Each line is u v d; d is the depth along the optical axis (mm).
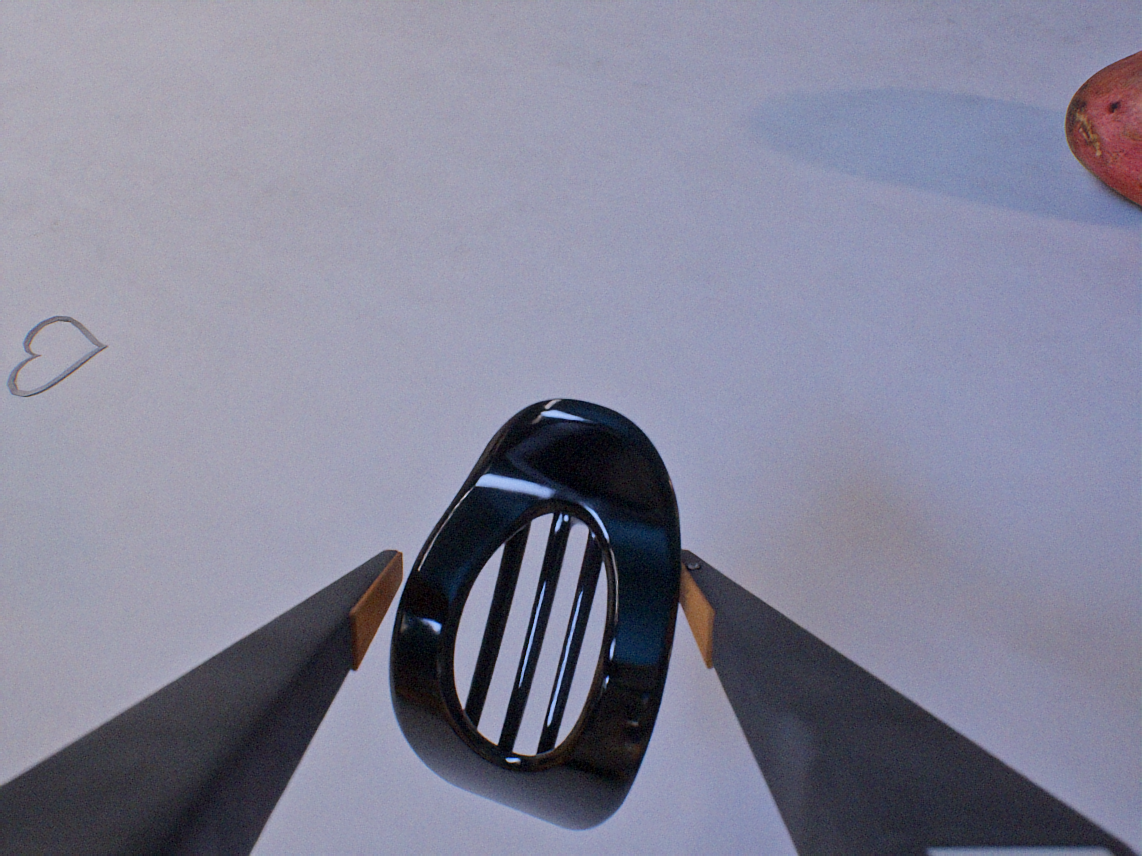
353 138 505
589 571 193
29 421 406
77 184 515
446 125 500
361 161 491
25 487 383
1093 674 277
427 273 429
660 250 416
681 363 374
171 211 487
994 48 472
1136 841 249
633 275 409
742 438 347
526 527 197
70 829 75
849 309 379
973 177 416
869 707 103
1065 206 397
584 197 447
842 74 477
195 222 478
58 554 359
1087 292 367
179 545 354
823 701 104
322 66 556
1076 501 312
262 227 468
